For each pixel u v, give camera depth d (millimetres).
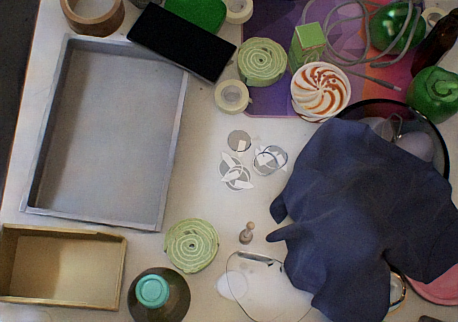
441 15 1019
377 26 943
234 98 978
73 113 954
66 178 921
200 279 887
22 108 957
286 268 860
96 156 934
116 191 918
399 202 870
